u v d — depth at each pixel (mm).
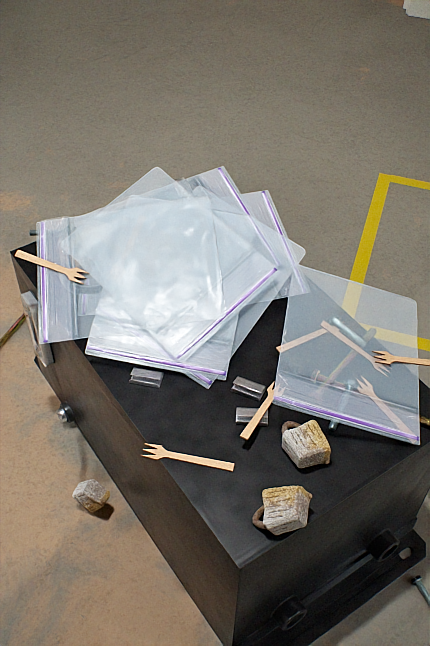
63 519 895
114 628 803
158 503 763
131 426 720
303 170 1410
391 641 797
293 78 1661
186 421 710
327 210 1325
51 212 1309
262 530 632
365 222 1303
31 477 935
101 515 899
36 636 795
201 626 807
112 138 1477
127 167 1408
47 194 1346
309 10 1920
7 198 1336
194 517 662
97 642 792
